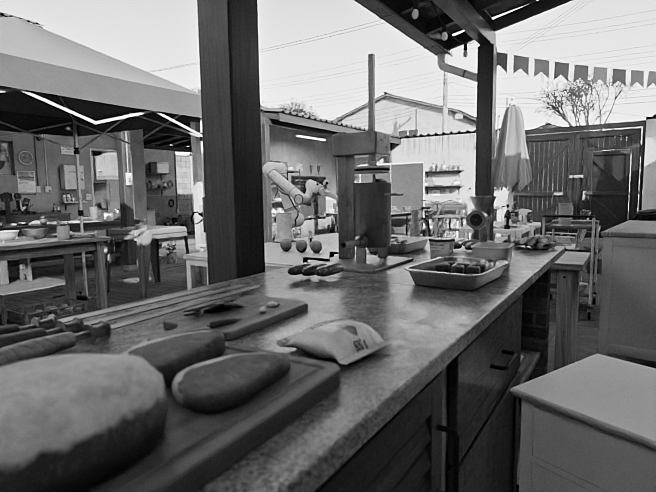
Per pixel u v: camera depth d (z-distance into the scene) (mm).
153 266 6250
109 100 3357
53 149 8977
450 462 930
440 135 12592
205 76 1498
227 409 485
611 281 2752
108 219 7560
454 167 12221
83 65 3444
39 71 2954
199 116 4054
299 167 12759
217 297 1063
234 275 1513
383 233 1611
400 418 676
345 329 715
